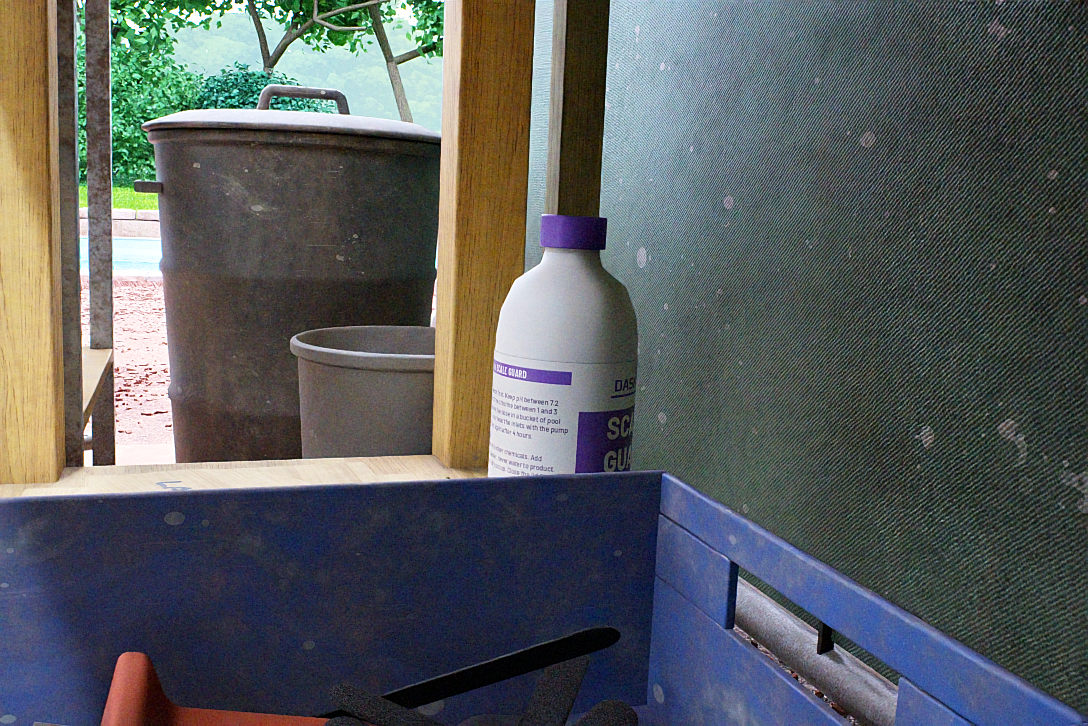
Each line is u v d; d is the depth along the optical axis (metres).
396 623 0.465
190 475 0.801
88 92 1.388
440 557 0.467
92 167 1.404
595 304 0.600
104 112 1.398
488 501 0.470
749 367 0.914
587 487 0.485
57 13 0.931
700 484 0.996
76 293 0.972
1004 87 0.629
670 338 1.057
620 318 0.608
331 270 1.345
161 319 3.741
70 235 0.962
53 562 0.414
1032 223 0.608
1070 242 0.582
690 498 0.467
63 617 0.419
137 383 2.493
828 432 0.802
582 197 1.046
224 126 1.284
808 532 0.825
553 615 0.489
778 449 0.869
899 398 0.721
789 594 0.390
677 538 0.479
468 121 0.959
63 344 0.974
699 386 0.999
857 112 0.768
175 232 1.374
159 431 2.023
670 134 1.056
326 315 1.354
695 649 0.463
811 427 0.824
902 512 0.717
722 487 0.956
